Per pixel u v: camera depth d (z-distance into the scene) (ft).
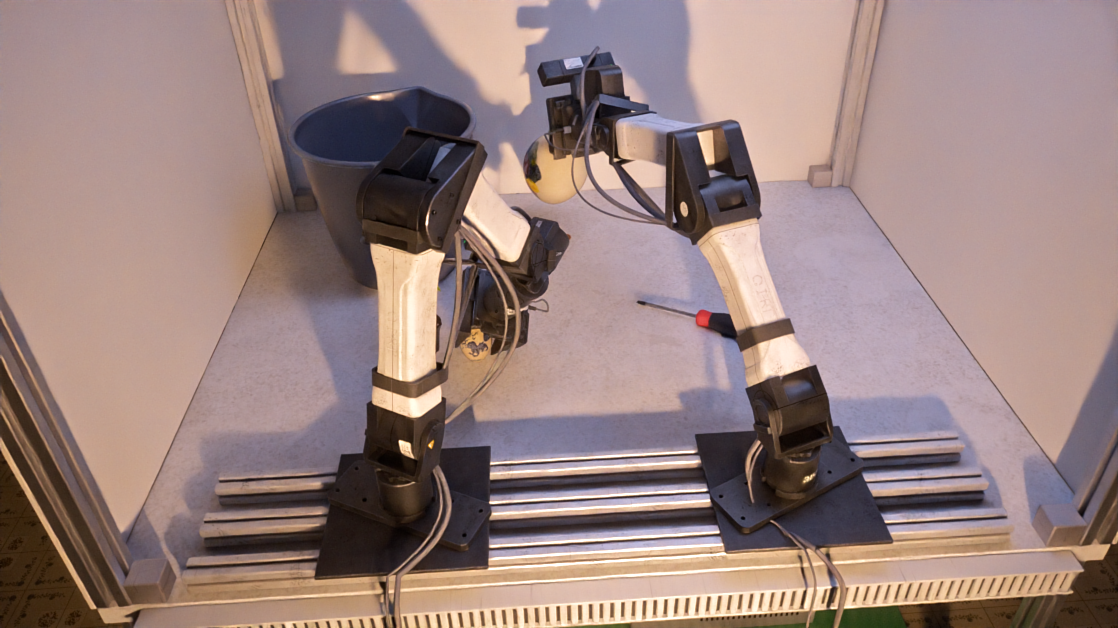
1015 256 3.878
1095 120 3.286
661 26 5.255
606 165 5.780
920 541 3.302
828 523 3.281
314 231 5.479
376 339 4.512
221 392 4.180
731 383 4.160
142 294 3.677
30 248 2.873
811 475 3.310
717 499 3.349
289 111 5.424
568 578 3.241
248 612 3.156
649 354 4.360
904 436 3.692
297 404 4.096
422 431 3.137
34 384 2.645
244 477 3.572
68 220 3.119
